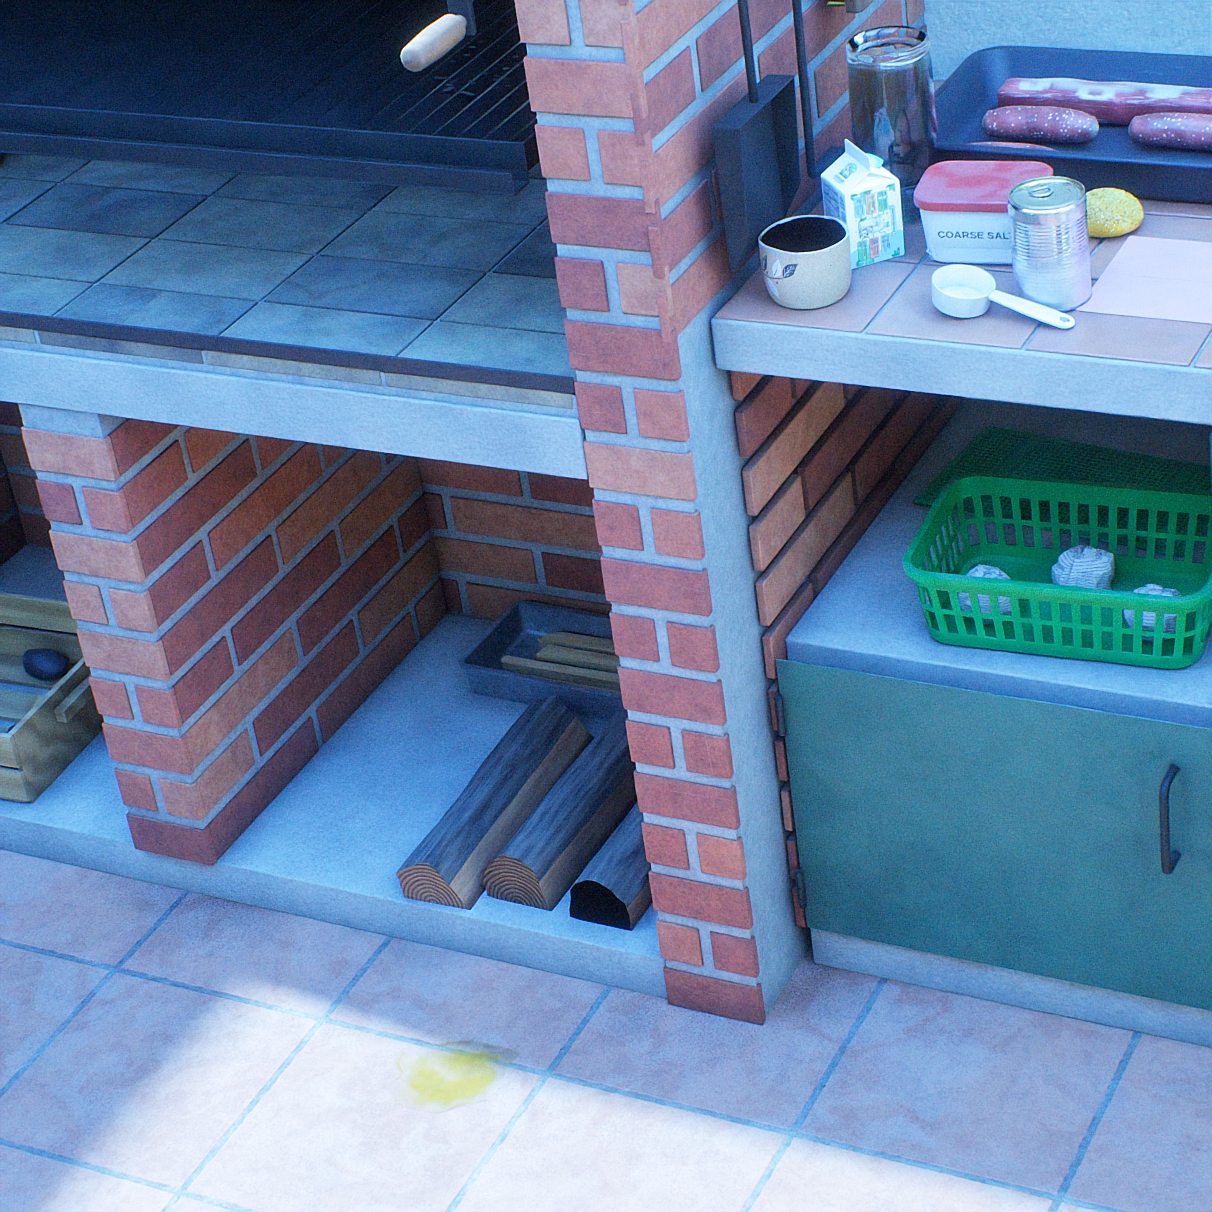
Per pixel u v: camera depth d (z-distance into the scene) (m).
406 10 3.144
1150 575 3.043
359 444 2.975
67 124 2.984
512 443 2.877
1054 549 3.082
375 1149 3.078
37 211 3.399
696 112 2.701
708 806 3.025
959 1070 3.064
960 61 3.209
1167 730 2.825
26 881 3.593
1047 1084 3.027
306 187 3.353
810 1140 3.001
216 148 2.903
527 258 3.098
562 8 2.571
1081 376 2.621
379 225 3.228
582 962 3.263
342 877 3.411
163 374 3.052
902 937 3.144
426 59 2.512
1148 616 2.903
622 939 3.238
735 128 2.655
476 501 3.768
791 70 2.880
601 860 3.268
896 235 2.828
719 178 2.694
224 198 3.357
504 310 2.992
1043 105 3.059
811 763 3.068
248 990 3.344
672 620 2.911
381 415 2.938
